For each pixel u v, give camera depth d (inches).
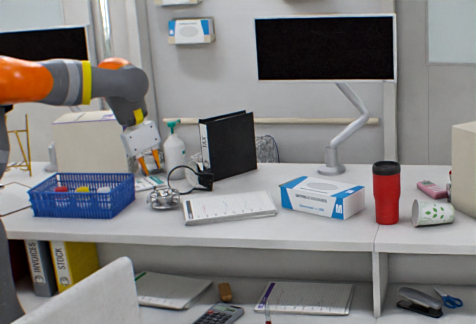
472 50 151.96
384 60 95.86
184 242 83.25
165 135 168.56
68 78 77.42
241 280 94.49
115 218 88.95
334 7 153.39
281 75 98.31
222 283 90.70
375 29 94.56
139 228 85.64
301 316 85.26
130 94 82.99
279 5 154.65
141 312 86.66
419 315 84.83
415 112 157.68
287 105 162.35
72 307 29.20
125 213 90.51
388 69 96.22
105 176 95.09
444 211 83.45
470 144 83.84
